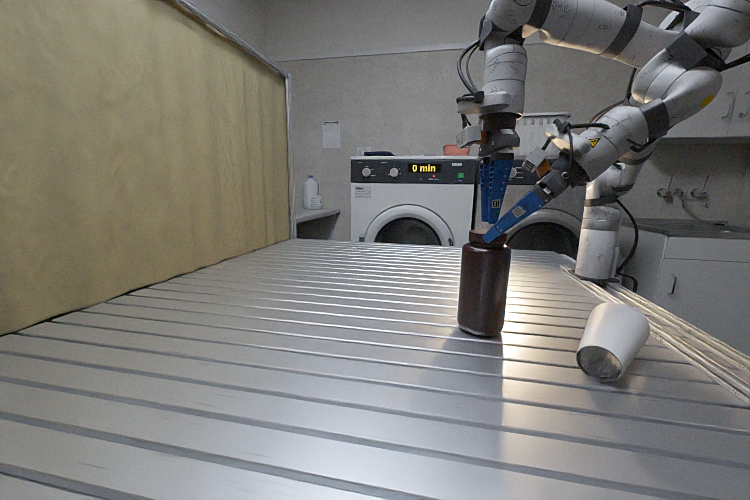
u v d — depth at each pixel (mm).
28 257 629
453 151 1894
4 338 582
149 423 382
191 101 1007
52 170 661
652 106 472
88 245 726
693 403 433
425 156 1756
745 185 2090
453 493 300
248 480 310
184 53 970
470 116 2372
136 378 469
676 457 353
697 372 507
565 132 502
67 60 670
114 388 445
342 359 529
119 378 468
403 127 2484
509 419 398
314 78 2551
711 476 322
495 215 578
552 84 2225
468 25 2260
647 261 1987
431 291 890
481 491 303
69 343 567
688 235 1797
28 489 298
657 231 1911
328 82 2535
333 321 676
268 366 507
